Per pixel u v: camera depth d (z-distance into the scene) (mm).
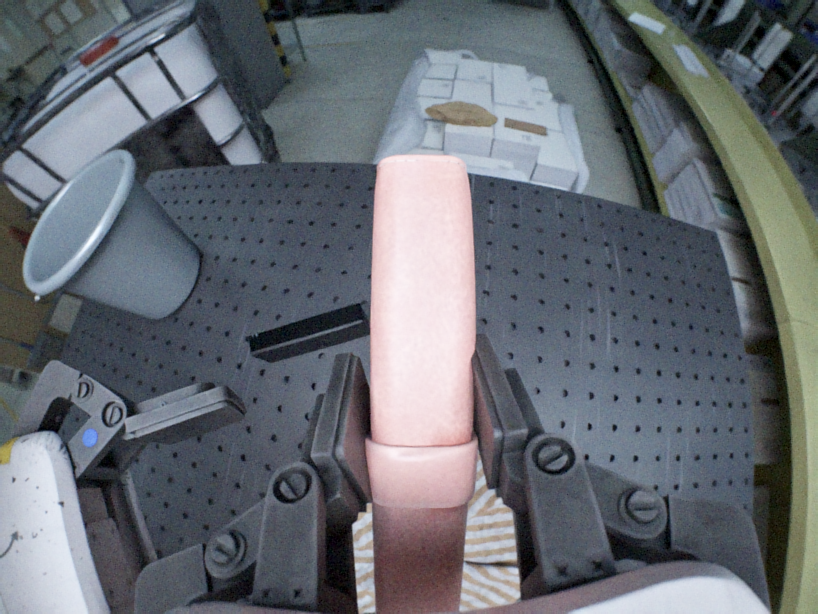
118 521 72
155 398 85
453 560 73
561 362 455
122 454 81
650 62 1563
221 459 424
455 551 74
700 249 516
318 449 60
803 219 617
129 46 652
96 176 385
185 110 742
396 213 84
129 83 596
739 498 318
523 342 473
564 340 469
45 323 1181
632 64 1640
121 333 525
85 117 580
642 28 1248
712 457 358
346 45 2611
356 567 352
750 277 787
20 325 1058
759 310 735
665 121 1208
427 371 79
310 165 654
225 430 443
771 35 775
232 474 414
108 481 75
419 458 74
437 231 83
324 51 2592
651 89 1323
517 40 2528
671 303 476
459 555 75
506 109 1098
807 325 492
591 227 548
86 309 559
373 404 82
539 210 574
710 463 355
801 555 284
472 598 321
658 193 1305
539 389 444
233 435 440
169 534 368
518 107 1114
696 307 467
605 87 2006
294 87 2306
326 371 475
